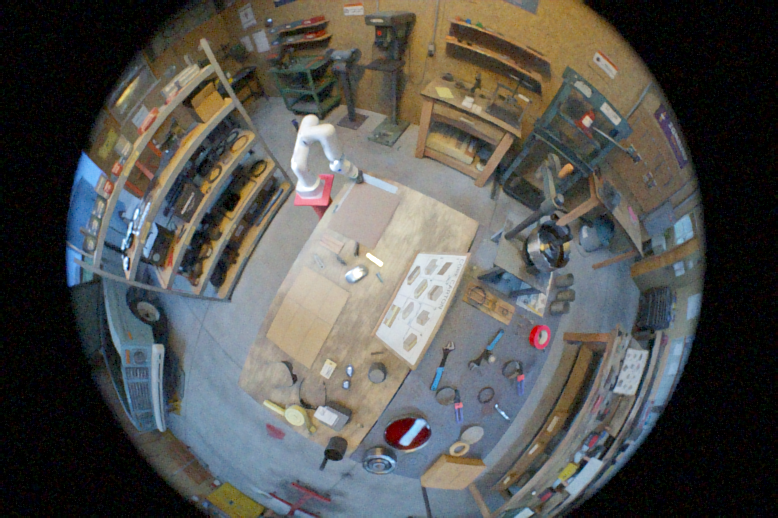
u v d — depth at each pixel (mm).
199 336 1597
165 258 923
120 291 769
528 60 832
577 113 931
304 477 1126
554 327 840
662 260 832
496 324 867
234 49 1294
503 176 1902
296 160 850
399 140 2242
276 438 1303
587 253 1826
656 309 905
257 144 2334
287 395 774
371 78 1862
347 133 2294
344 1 817
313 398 776
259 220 1802
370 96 2159
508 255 683
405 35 1097
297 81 2035
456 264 708
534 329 817
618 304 1582
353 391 793
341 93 2267
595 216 1677
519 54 831
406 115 2243
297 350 839
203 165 1146
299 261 965
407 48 1308
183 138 733
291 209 2003
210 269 1334
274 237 1920
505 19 566
